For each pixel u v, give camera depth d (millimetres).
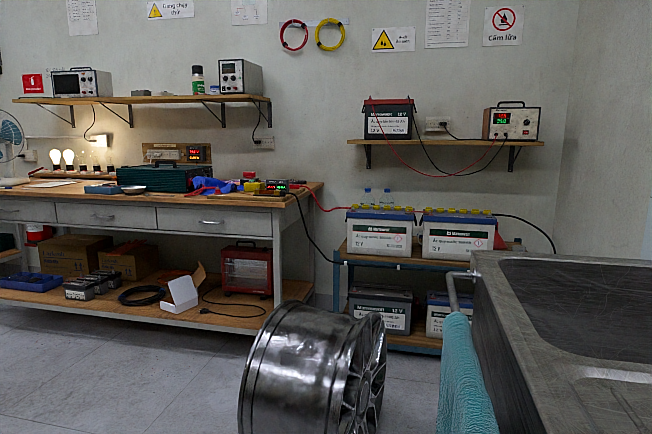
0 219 2090
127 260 2397
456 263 1801
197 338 2157
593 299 806
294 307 1354
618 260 806
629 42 1402
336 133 2262
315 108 2262
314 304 2424
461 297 1947
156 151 2491
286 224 1923
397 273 2338
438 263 1820
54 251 2472
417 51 2085
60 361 1937
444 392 507
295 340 1198
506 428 516
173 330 2242
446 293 1988
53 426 1510
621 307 796
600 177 1579
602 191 1556
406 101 1965
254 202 1691
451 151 2142
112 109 2555
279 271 1771
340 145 2270
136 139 2557
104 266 2451
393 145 2204
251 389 1151
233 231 1786
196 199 1751
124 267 2412
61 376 1818
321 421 1084
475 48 2022
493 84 2035
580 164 1783
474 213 1854
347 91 2204
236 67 2009
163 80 2437
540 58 1965
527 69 1987
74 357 1972
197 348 2058
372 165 2251
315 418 1089
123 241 2729
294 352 1171
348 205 2326
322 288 2463
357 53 2154
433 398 1677
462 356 493
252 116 2354
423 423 1533
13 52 2641
